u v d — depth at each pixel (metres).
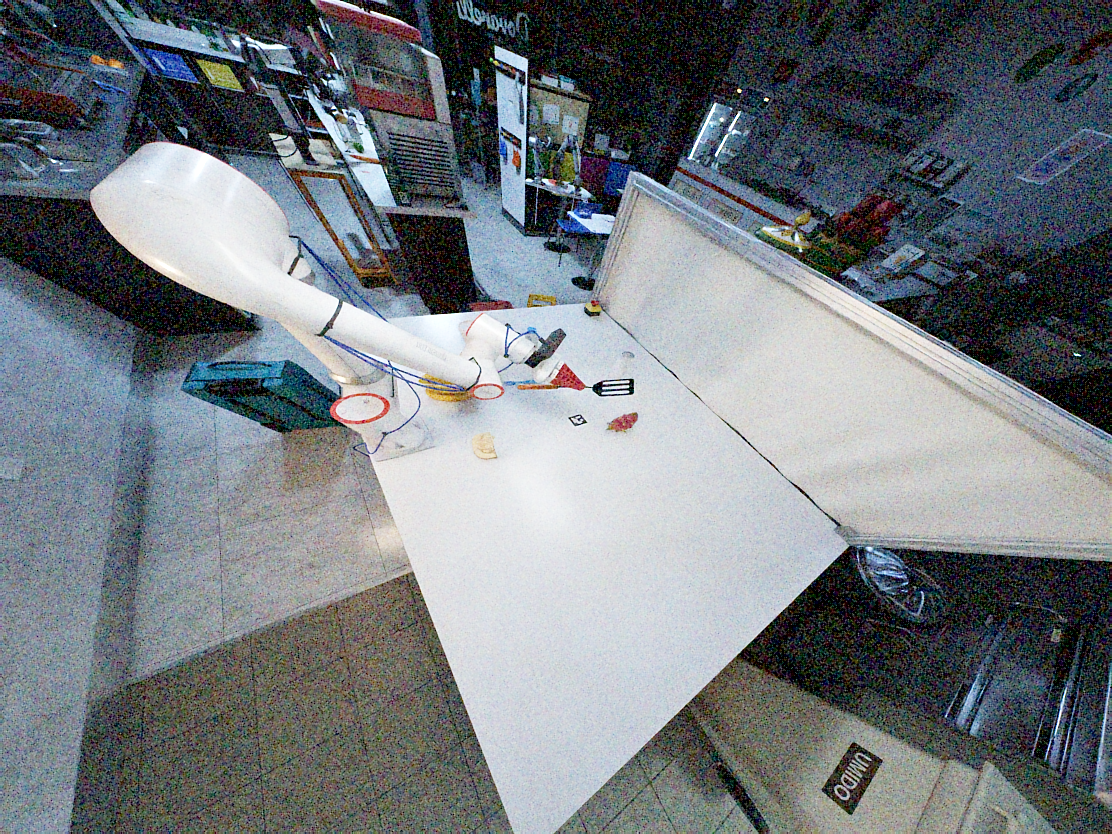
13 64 1.361
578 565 0.683
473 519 0.694
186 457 1.366
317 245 2.609
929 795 0.620
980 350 3.557
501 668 0.544
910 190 3.758
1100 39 2.548
